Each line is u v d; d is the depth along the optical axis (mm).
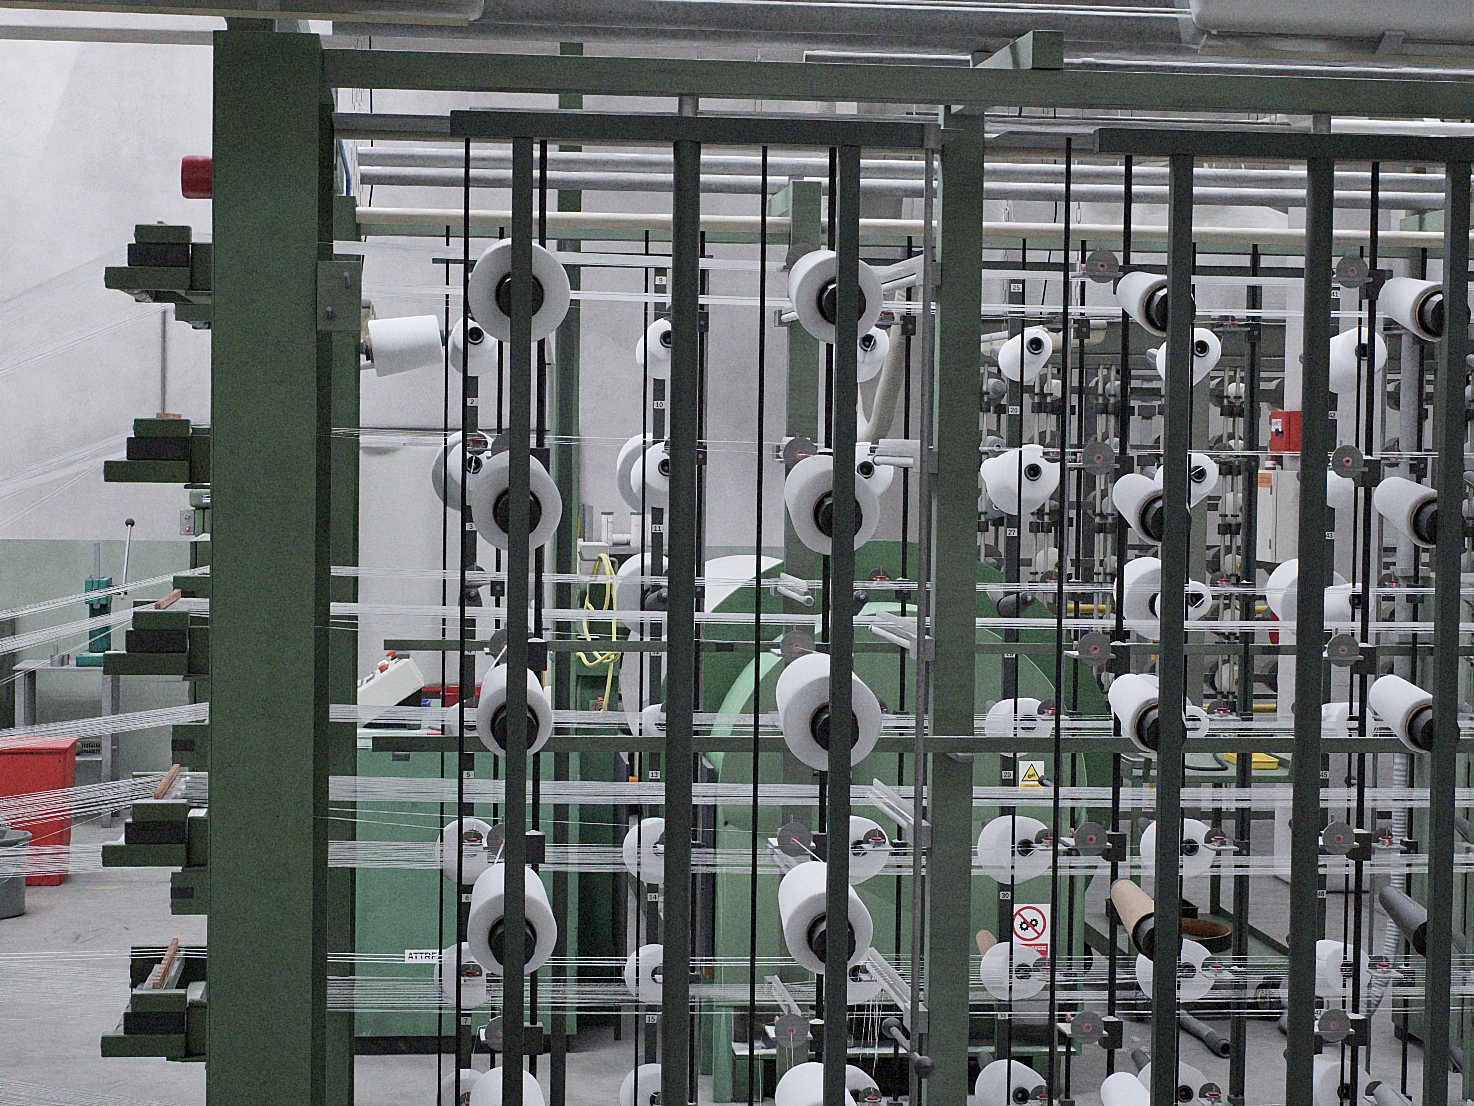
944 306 3965
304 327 3223
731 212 13757
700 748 3872
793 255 3840
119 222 13426
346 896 5496
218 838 3237
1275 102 3480
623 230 5990
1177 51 3849
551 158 5605
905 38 3803
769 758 7740
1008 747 3921
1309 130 6321
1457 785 8254
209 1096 3249
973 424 3977
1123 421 3940
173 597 4135
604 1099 7787
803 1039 3887
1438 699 3552
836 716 3463
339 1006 5504
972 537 3984
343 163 5693
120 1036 3893
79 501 13460
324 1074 3932
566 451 6005
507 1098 3437
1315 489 3516
